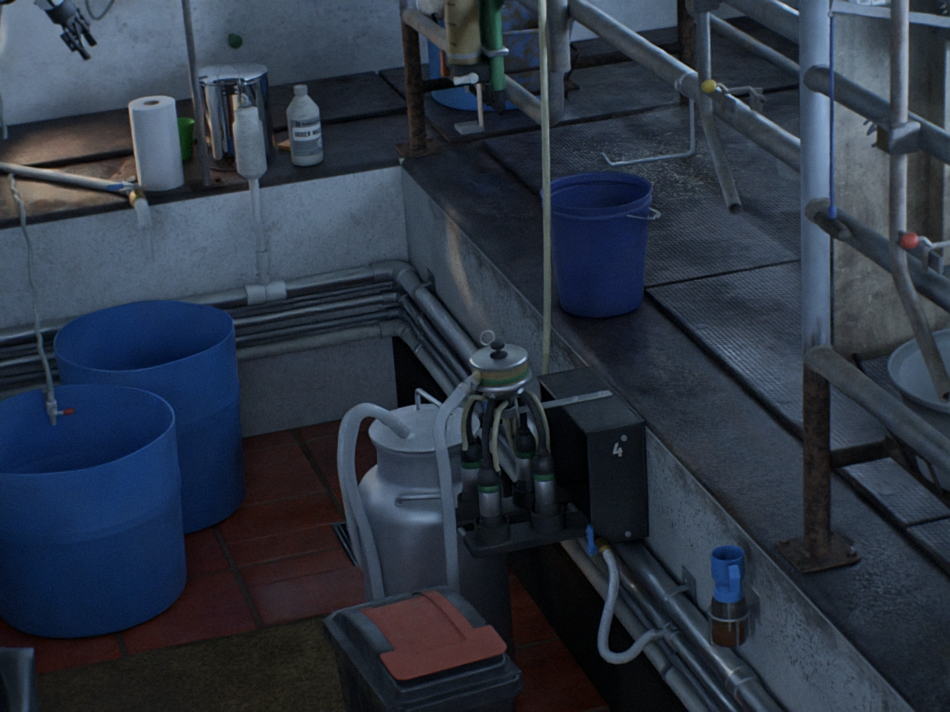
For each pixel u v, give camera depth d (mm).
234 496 6055
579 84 6831
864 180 3842
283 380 6489
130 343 6201
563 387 4870
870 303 3934
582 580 5133
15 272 6136
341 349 6508
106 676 5349
